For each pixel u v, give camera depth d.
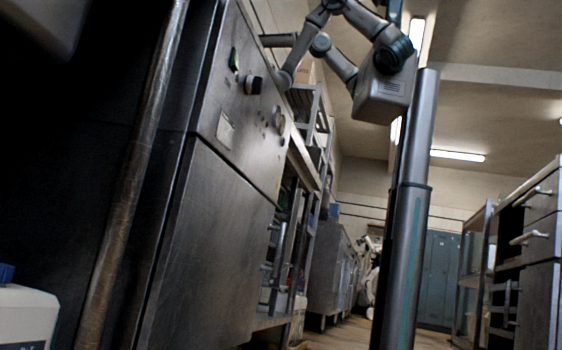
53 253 0.833
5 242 0.858
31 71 0.947
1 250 0.855
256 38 1.088
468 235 8.878
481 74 5.587
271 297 2.028
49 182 0.872
